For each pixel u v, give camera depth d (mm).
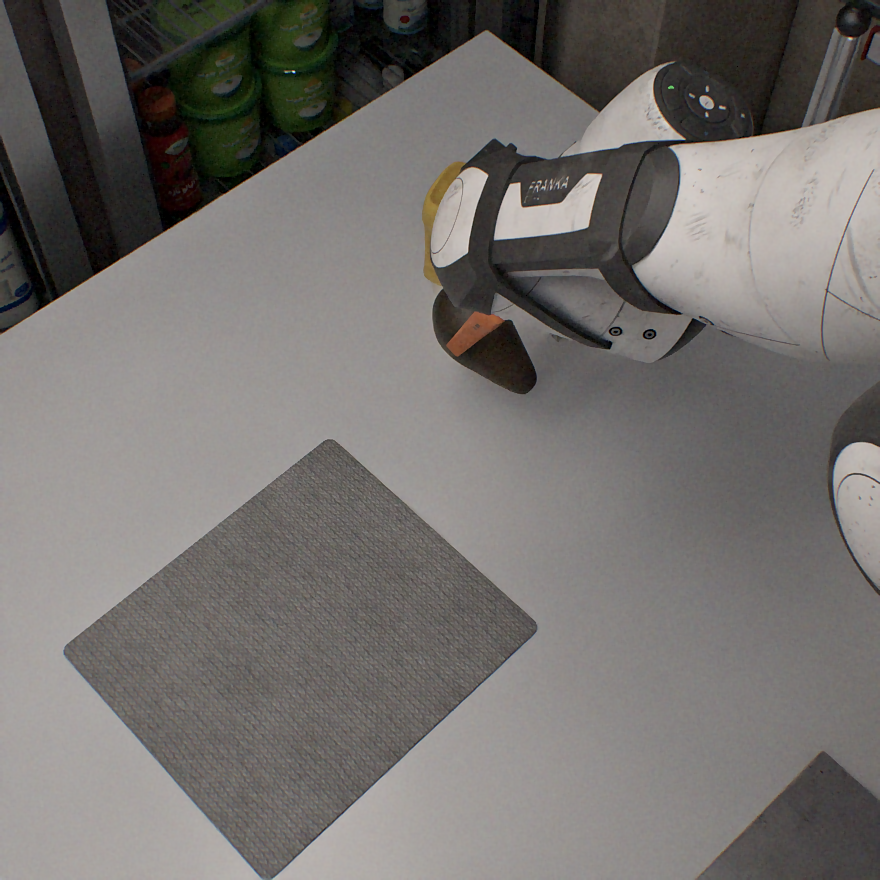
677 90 796
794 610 1152
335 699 1106
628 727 1096
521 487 1219
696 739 1090
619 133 820
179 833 1050
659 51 1796
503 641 1134
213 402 1270
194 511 1206
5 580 1170
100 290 1343
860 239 508
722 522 1199
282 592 1159
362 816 1057
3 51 1206
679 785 1070
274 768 1075
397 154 1443
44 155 1322
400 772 1076
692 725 1097
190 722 1096
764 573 1171
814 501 1210
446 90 1496
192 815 1058
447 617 1146
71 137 1401
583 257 662
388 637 1136
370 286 1345
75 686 1117
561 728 1096
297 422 1258
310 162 1437
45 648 1135
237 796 1063
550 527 1196
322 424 1256
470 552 1183
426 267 1289
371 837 1048
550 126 1465
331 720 1097
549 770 1077
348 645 1132
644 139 802
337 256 1366
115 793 1068
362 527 1193
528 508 1207
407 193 1413
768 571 1172
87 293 1341
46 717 1102
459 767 1078
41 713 1104
